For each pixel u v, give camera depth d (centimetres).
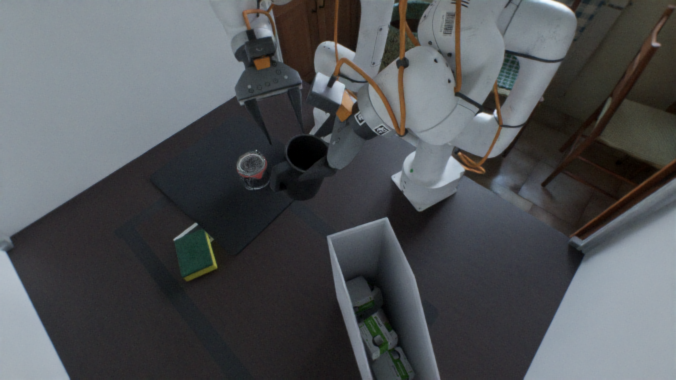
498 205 80.5
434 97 34.7
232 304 68.1
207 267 70.3
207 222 79.2
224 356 62.4
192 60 89.2
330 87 40.1
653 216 55.1
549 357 55.5
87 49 69.7
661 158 136.5
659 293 40.4
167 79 86.8
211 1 47.1
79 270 73.3
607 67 184.3
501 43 38.5
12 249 76.7
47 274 72.9
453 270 71.2
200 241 73.3
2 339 54.6
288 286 70.0
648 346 36.1
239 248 75.0
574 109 211.6
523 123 54.4
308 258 73.6
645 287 43.8
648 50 114.4
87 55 70.3
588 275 63.3
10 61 61.6
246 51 47.6
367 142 93.9
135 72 79.7
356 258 51.9
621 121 149.9
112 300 69.1
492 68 38.4
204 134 97.4
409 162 79.6
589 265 66.1
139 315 67.2
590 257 68.4
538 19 44.0
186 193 84.4
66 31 65.4
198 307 67.9
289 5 176.5
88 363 62.2
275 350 62.8
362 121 40.8
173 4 77.7
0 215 74.6
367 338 50.5
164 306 68.2
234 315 66.8
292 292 69.2
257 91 52.6
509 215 78.8
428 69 33.5
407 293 43.0
